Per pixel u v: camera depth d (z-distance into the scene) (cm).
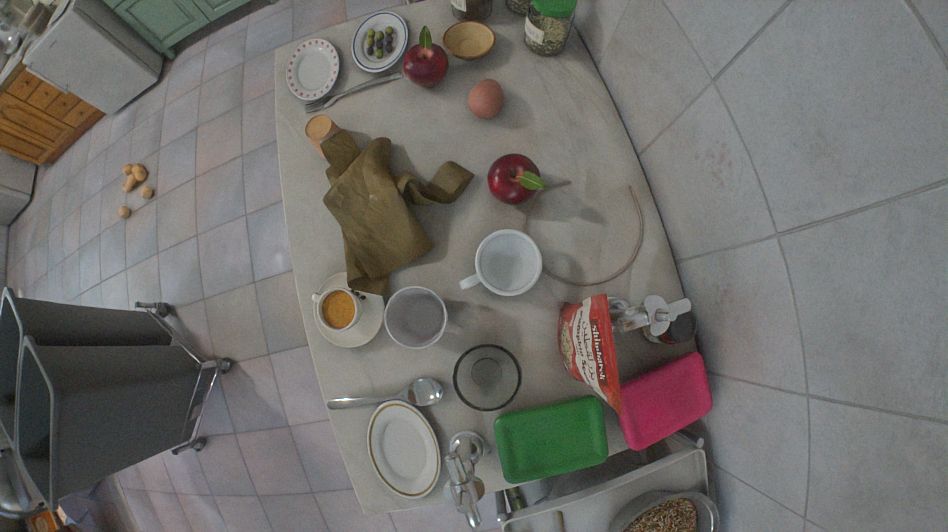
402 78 58.7
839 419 22.7
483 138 56.9
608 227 54.8
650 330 37.7
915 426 12.6
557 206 55.3
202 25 140.2
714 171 38.8
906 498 11.6
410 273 53.9
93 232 136.4
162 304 124.0
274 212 136.1
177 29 132.5
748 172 32.8
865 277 19.3
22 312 46.3
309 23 150.5
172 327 129.3
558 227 54.8
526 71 58.8
